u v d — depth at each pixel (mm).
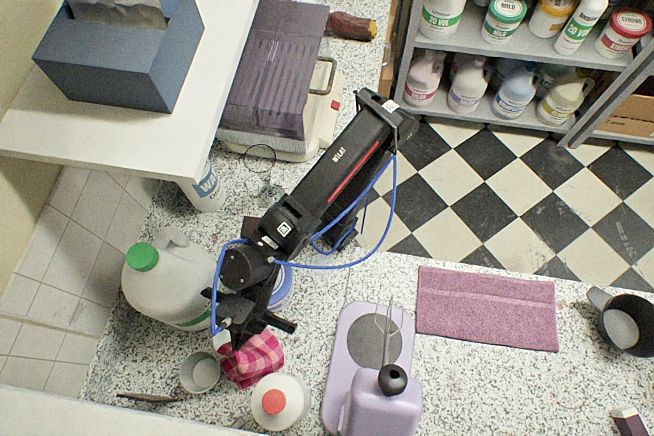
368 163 739
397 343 854
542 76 1837
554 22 1603
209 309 810
